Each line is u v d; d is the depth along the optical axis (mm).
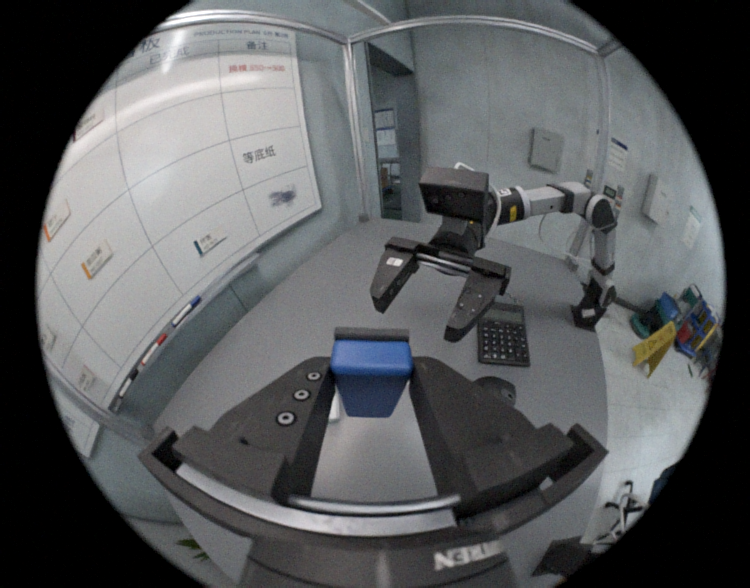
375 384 102
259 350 424
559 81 508
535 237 1678
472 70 889
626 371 740
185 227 367
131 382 198
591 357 293
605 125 173
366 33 307
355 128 662
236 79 259
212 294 454
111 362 152
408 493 196
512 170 1404
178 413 259
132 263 229
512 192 233
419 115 1460
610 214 163
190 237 392
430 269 609
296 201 728
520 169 1352
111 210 125
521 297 482
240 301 634
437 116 1395
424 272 600
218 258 501
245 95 327
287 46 292
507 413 54
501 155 1367
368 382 100
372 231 846
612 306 1318
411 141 1647
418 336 430
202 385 335
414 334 435
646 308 956
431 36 730
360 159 751
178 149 248
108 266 153
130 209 184
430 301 507
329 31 260
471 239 209
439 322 453
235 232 534
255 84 326
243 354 414
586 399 228
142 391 252
